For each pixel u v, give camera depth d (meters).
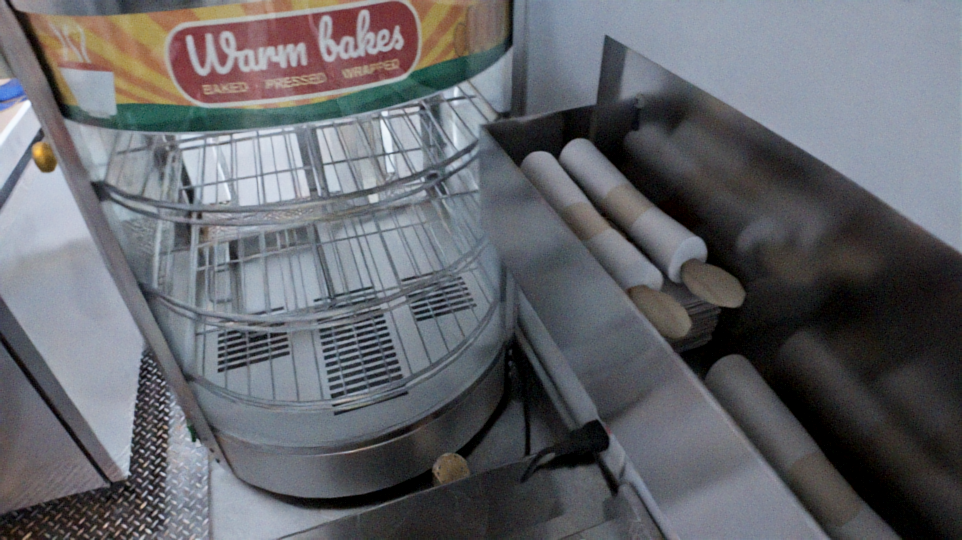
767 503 0.210
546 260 0.368
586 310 0.326
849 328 0.280
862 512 0.262
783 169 0.300
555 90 0.538
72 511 1.544
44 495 1.409
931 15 0.210
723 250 0.360
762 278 0.333
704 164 0.359
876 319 0.263
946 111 0.212
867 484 0.286
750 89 0.311
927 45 0.213
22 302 1.141
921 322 0.240
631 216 0.379
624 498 0.553
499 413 0.751
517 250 0.419
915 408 0.251
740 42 0.310
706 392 0.236
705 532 0.257
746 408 0.314
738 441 0.220
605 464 0.622
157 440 1.742
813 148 0.280
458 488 0.571
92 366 1.430
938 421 0.241
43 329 1.208
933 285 0.231
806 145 0.284
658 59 0.382
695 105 0.355
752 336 0.352
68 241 1.444
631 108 0.422
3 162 1.156
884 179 0.245
